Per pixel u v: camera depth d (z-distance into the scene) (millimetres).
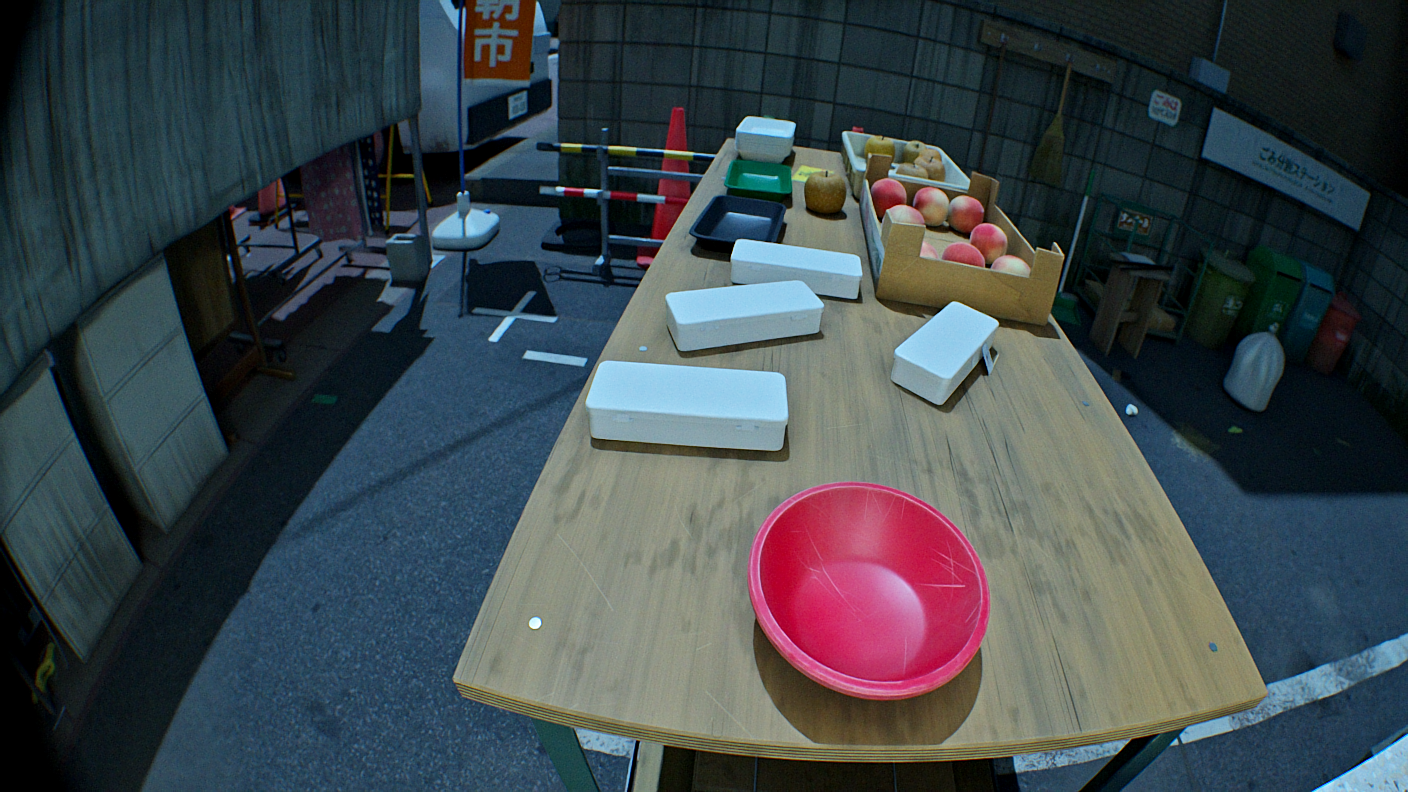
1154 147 2983
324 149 1521
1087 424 693
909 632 417
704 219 1002
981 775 821
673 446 557
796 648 339
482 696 326
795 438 596
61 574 458
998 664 404
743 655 388
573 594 401
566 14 2629
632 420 535
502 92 3733
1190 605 460
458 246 2681
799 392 663
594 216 3203
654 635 388
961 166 3097
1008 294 884
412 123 2172
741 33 2737
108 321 697
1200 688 383
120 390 757
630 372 580
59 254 449
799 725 349
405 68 1913
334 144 1582
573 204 3162
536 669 344
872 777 764
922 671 362
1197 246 3283
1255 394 2440
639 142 3005
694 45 2762
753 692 365
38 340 402
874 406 661
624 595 411
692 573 440
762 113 2949
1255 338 2476
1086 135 2975
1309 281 2874
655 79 2838
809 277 863
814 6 2674
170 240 871
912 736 351
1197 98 2811
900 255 859
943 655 369
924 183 1241
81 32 360
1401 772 259
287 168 1353
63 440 522
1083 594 467
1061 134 2863
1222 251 3292
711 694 358
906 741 347
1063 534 528
